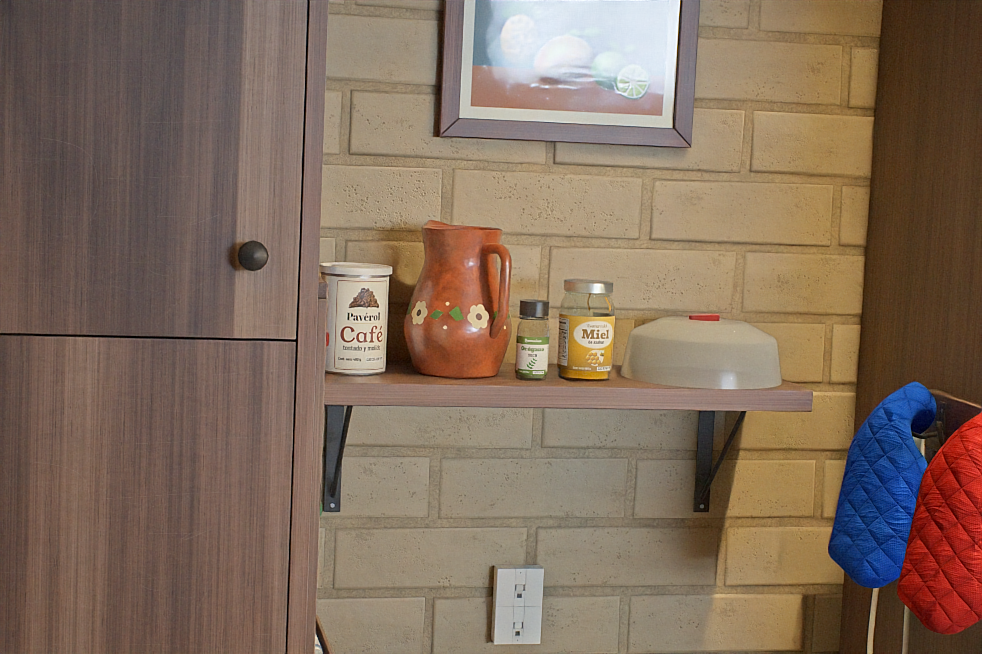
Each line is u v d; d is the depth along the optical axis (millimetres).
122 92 1791
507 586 2569
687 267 2598
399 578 2560
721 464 2644
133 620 1854
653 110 2549
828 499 2684
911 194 2499
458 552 2574
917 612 2115
